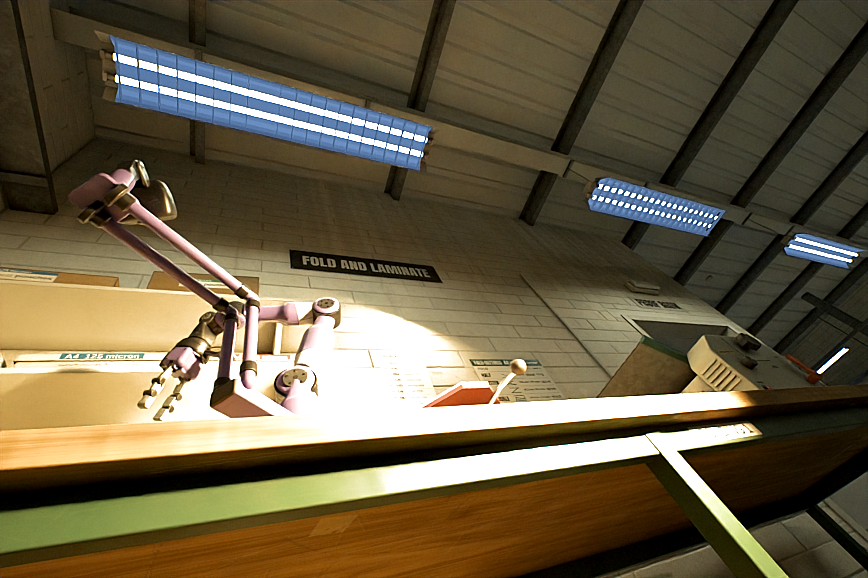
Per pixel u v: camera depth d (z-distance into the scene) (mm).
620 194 2948
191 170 2620
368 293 2047
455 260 2728
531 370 1919
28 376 891
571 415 580
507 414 540
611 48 3208
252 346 553
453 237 3076
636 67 3485
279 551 531
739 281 6130
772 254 5778
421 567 739
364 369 1580
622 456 589
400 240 2722
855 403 1002
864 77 4393
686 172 4421
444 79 3075
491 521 708
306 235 2363
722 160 4482
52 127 2048
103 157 2390
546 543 898
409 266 2432
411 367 1673
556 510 782
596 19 3165
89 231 1767
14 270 1130
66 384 933
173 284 1294
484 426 508
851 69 4082
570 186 4040
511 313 2344
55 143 2091
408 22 2783
